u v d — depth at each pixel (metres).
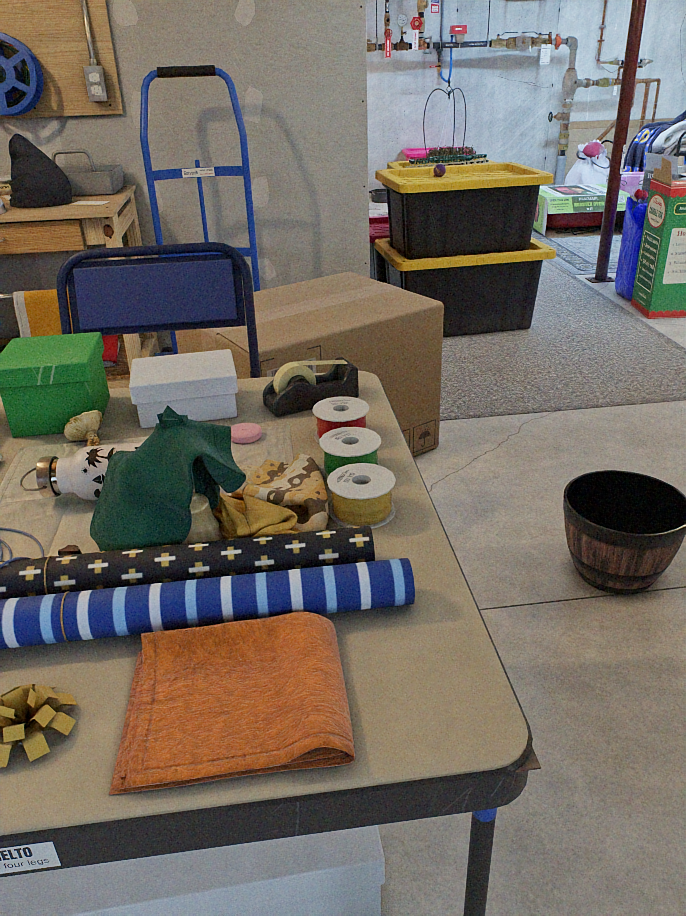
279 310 2.267
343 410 1.092
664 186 3.448
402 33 6.113
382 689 0.660
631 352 3.290
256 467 1.007
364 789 0.579
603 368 3.137
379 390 1.242
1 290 2.884
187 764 0.583
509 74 6.593
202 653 0.684
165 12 2.515
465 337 3.521
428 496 0.948
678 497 1.854
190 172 2.551
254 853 1.082
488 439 2.598
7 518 0.923
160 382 1.106
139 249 1.628
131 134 2.681
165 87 2.623
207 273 1.652
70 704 0.643
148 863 1.073
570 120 6.850
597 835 1.287
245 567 0.773
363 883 1.086
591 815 1.320
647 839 1.278
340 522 0.892
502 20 6.379
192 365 1.164
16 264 2.845
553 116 6.592
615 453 2.484
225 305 1.664
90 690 0.668
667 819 1.309
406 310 2.235
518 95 6.687
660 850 1.260
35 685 0.676
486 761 0.591
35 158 2.333
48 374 1.077
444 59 6.466
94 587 0.760
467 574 1.935
